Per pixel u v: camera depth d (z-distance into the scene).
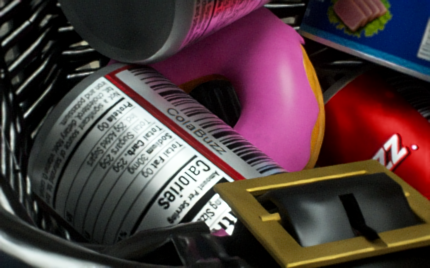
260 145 0.398
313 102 0.403
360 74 0.430
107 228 0.346
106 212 0.345
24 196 0.337
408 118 0.415
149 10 0.353
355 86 0.427
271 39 0.411
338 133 0.422
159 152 0.343
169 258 0.213
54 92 0.464
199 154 0.343
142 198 0.339
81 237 0.362
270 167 0.349
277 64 0.405
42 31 0.448
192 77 0.427
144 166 0.341
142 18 0.357
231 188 0.210
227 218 0.329
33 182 0.366
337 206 0.194
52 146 0.355
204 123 0.356
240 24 0.419
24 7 0.427
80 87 0.360
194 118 0.356
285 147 0.397
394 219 0.195
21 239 0.184
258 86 0.405
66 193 0.355
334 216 0.193
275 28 0.415
